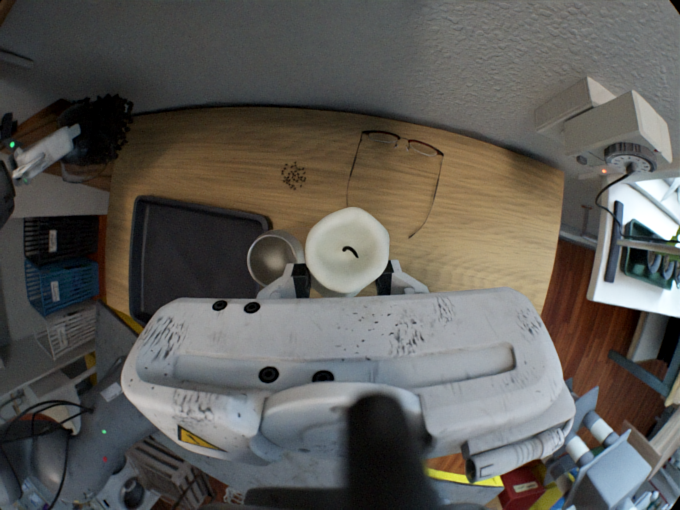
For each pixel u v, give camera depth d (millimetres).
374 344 104
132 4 122
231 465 551
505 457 63
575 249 1099
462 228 414
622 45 67
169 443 575
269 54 266
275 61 284
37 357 916
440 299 123
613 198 293
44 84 197
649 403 1053
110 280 512
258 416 77
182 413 68
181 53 246
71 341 1164
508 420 69
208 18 181
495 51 175
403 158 412
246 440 73
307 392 74
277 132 429
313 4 168
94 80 259
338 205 432
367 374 95
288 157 432
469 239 415
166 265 478
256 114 429
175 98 405
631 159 115
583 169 344
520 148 388
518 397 72
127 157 470
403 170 414
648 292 293
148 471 1305
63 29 102
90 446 271
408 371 94
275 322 117
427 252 425
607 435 615
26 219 1000
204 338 109
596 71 119
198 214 457
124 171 474
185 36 208
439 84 278
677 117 70
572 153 186
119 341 544
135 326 565
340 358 100
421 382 89
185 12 162
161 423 76
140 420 442
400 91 324
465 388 81
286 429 83
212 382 91
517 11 111
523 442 67
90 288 1448
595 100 136
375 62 262
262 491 50
